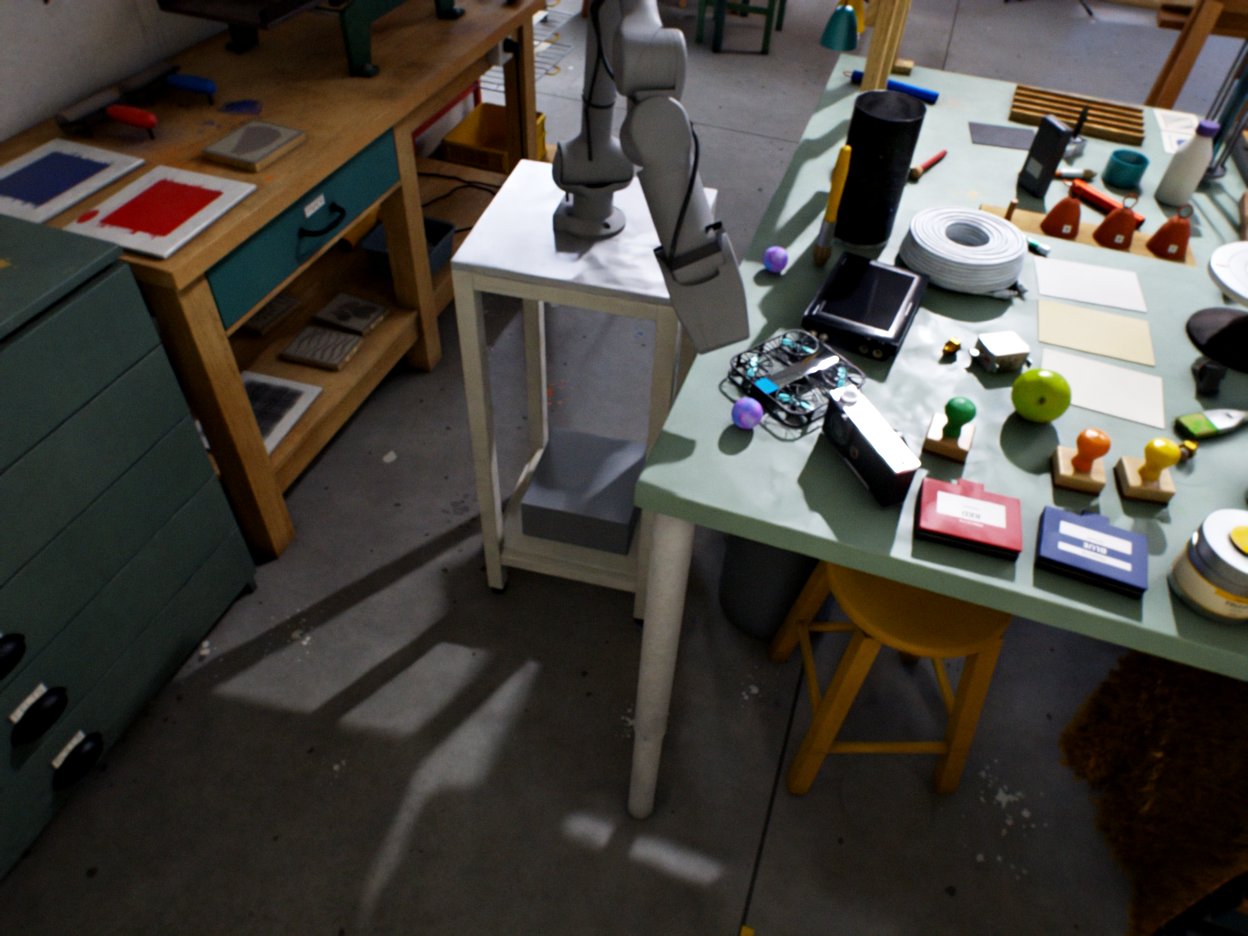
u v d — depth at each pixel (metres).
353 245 2.422
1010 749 1.701
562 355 2.496
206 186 1.557
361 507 2.056
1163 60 4.427
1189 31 2.116
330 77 1.938
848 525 0.930
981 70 4.205
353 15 1.882
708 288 0.955
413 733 1.663
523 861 1.507
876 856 1.543
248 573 1.801
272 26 1.703
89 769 1.468
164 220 1.470
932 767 1.667
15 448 1.204
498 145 3.307
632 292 1.283
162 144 1.680
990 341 1.127
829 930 1.454
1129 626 0.858
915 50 4.349
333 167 1.708
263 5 1.762
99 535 1.390
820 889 1.499
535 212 1.428
